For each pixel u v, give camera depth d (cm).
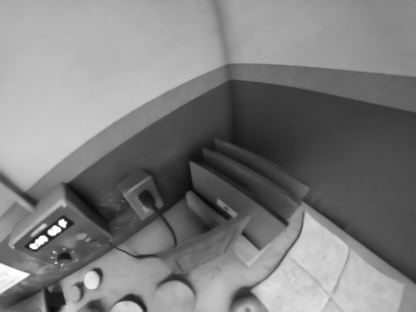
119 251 44.6
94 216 30.8
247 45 16.2
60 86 17.3
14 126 17.6
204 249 20.5
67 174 26.1
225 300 22.9
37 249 25.6
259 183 20.0
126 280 37.3
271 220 15.9
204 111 29.7
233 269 26.1
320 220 18.0
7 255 30.5
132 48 17.2
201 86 25.4
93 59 16.6
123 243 45.9
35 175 23.5
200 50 20.1
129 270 39.0
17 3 7.6
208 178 28.1
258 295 19.2
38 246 25.2
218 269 28.0
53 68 15.3
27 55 12.7
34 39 11.7
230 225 16.5
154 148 30.6
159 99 24.3
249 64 19.1
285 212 16.4
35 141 20.4
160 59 19.6
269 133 26.0
